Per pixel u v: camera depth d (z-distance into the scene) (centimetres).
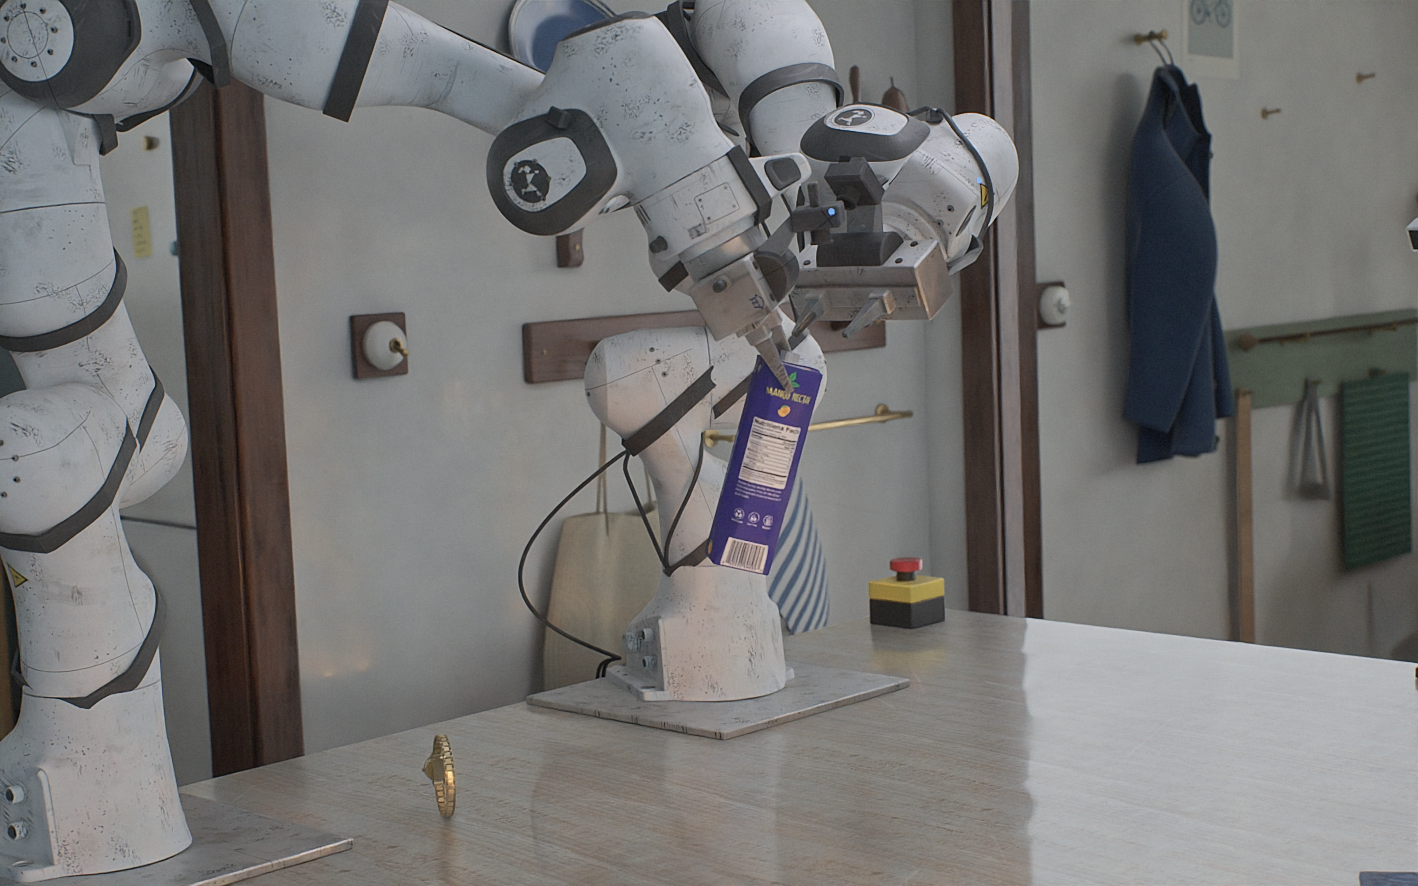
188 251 290.5
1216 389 429.6
